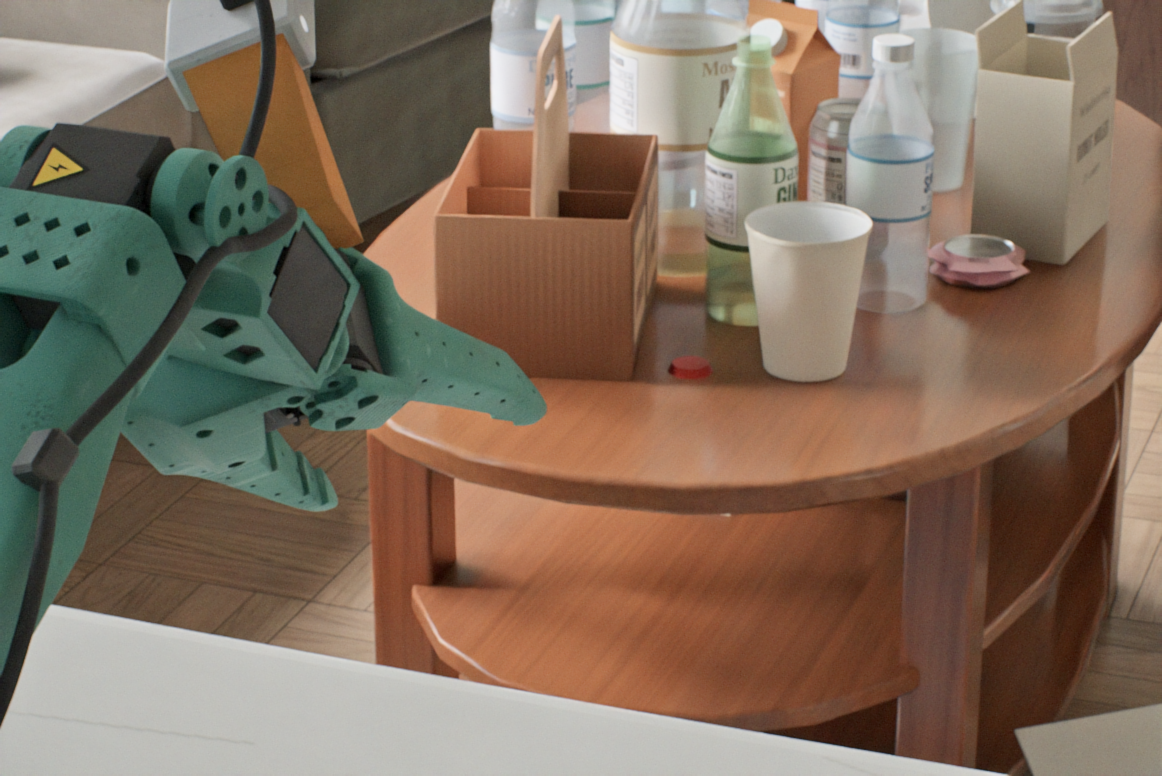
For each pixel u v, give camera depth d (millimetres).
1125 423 2644
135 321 631
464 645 2114
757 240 2010
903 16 2613
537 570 2229
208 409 707
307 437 3112
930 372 2058
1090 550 2613
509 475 1918
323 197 718
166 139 653
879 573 2221
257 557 2836
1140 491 2973
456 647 2111
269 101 698
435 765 986
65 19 3075
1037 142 2238
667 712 2020
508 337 2042
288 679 1044
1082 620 2484
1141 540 2863
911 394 2020
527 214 2149
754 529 2296
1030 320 2153
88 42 3075
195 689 1036
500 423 1975
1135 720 2195
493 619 2152
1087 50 2238
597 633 2131
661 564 2238
